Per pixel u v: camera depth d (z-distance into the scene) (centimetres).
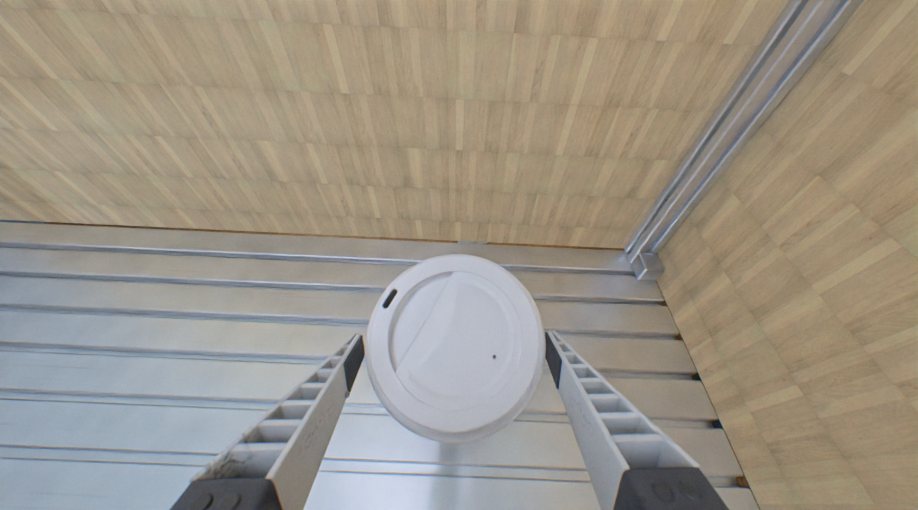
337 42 26.7
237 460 8.8
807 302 23.9
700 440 30.1
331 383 11.4
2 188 41.0
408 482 27.2
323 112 31.6
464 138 33.3
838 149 22.3
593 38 25.9
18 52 28.1
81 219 45.3
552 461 28.6
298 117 32.1
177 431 29.1
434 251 44.8
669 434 30.4
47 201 42.6
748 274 28.9
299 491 9.1
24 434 28.5
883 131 19.9
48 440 28.3
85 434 28.7
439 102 30.4
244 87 29.9
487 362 13.3
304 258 43.8
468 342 13.7
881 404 19.4
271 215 43.4
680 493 7.5
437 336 13.8
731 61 26.9
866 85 20.9
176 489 26.3
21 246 43.7
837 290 22.0
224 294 38.9
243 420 29.9
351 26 25.7
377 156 35.4
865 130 20.9
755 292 28.2
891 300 19.2
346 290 41.3
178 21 25.9
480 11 24.7
